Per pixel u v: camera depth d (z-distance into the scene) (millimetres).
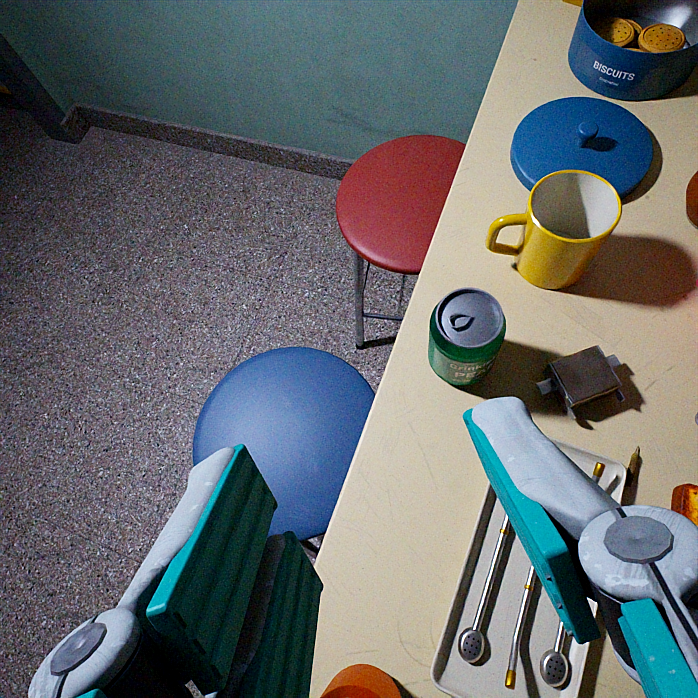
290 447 794
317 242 1482
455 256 564
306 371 838
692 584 57
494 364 512
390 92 1204
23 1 1360
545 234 457
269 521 114
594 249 465
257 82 1327
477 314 431
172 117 1592
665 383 485
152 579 79
